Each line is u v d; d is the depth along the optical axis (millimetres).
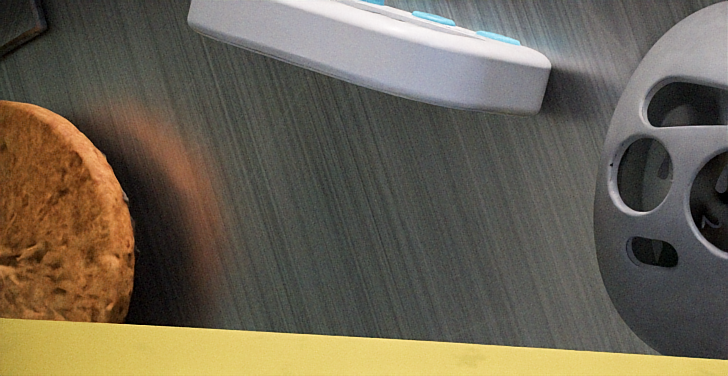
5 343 93
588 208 395
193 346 95
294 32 360
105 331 100
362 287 422
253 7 364
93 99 461
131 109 455
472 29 409
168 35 450
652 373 97
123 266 434
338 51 355
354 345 99
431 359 95
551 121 400
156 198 451
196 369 88
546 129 400
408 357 96
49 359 89
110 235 432
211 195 443
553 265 399
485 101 365
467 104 360
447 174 412
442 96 355
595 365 98
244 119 439
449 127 412
